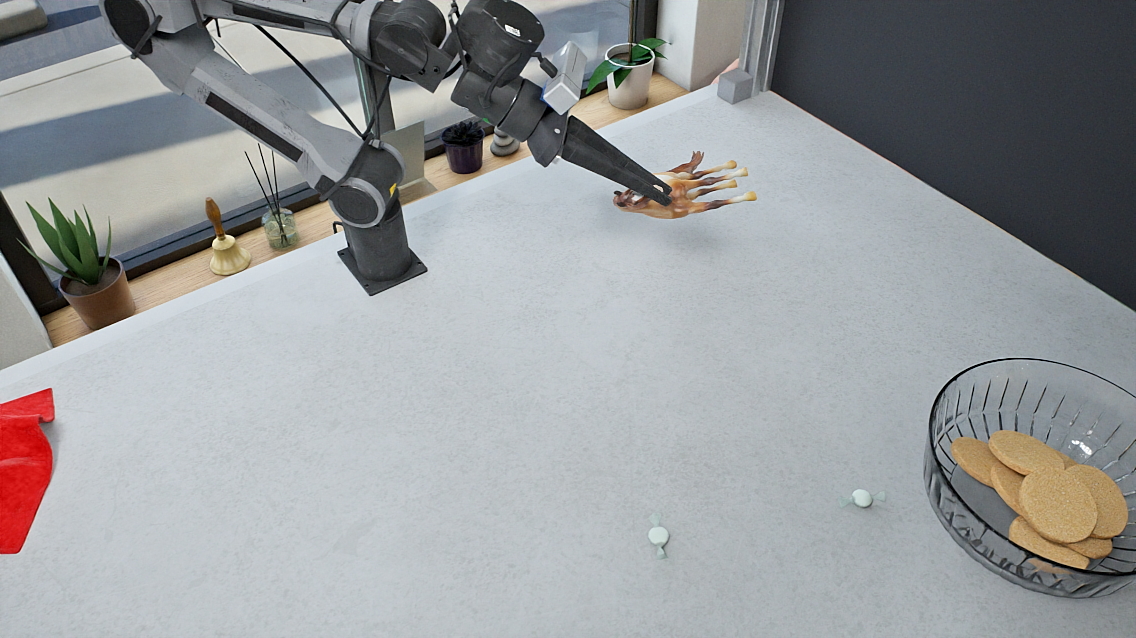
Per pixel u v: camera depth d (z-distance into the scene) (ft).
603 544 2.541
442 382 2.996
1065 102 3.114
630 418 2.877
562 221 3.627
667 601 2.410
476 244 3.525
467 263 3.441
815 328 3.169
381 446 2.802
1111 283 3.255
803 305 3.256
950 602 2.395
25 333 4.865
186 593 2.432
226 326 3.199
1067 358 3.051
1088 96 3.033
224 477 2.717
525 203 3.718
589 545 2.539
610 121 6.882
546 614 2.386
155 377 3.020
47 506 2.639
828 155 3.963
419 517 2.611
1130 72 2.875
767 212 3.662
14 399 2.939
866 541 2.538
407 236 3.565
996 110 3.365
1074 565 2.362
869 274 3.378
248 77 2.964
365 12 2.612
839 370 3.021
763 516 2.604
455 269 3.416
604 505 2.637
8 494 2.632
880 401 2.919
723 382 2.986
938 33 3.438
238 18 2.679
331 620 2.375
